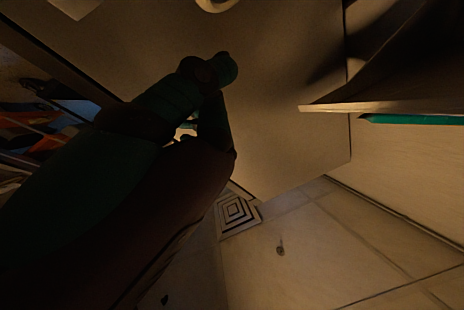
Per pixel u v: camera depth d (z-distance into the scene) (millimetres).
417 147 400
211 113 52
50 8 194
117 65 248
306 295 694
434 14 195
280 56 303
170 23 231
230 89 321
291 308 682
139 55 247
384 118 245
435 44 225
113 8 207
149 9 216
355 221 850
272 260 893
